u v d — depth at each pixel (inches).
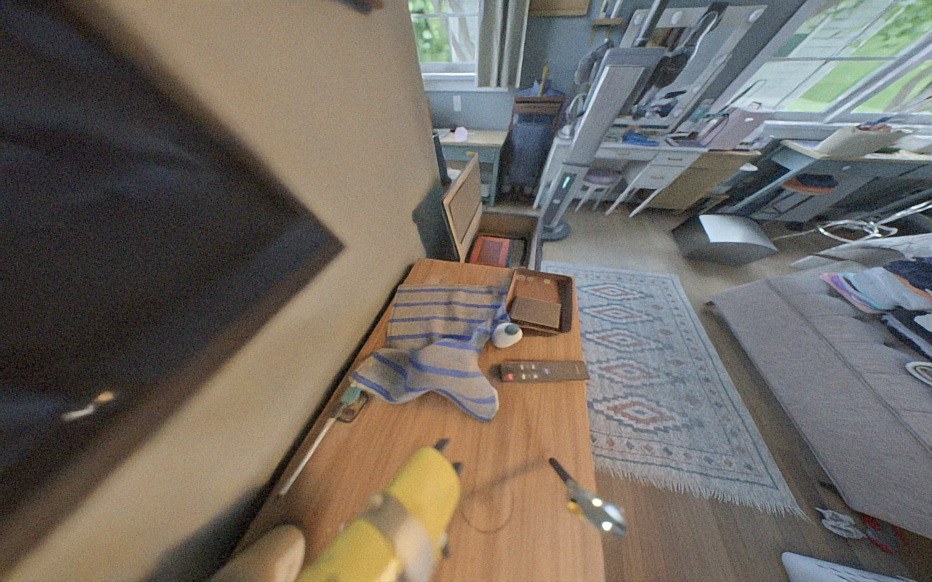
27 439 2.01
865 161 52.30
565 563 9.22
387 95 13.43
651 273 62.38
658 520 30.02
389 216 16.93
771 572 26.97
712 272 62.39
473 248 34.82
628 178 72.19
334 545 5.26
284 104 8.09
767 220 80.29
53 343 2.00
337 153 10.88
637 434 36.51
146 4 4.93
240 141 2.91
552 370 14.06
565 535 9.75
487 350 15.73
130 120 2.06
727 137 55.31
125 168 2.11
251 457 10.25
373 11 10.95
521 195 87.79
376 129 13.20
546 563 9.23
